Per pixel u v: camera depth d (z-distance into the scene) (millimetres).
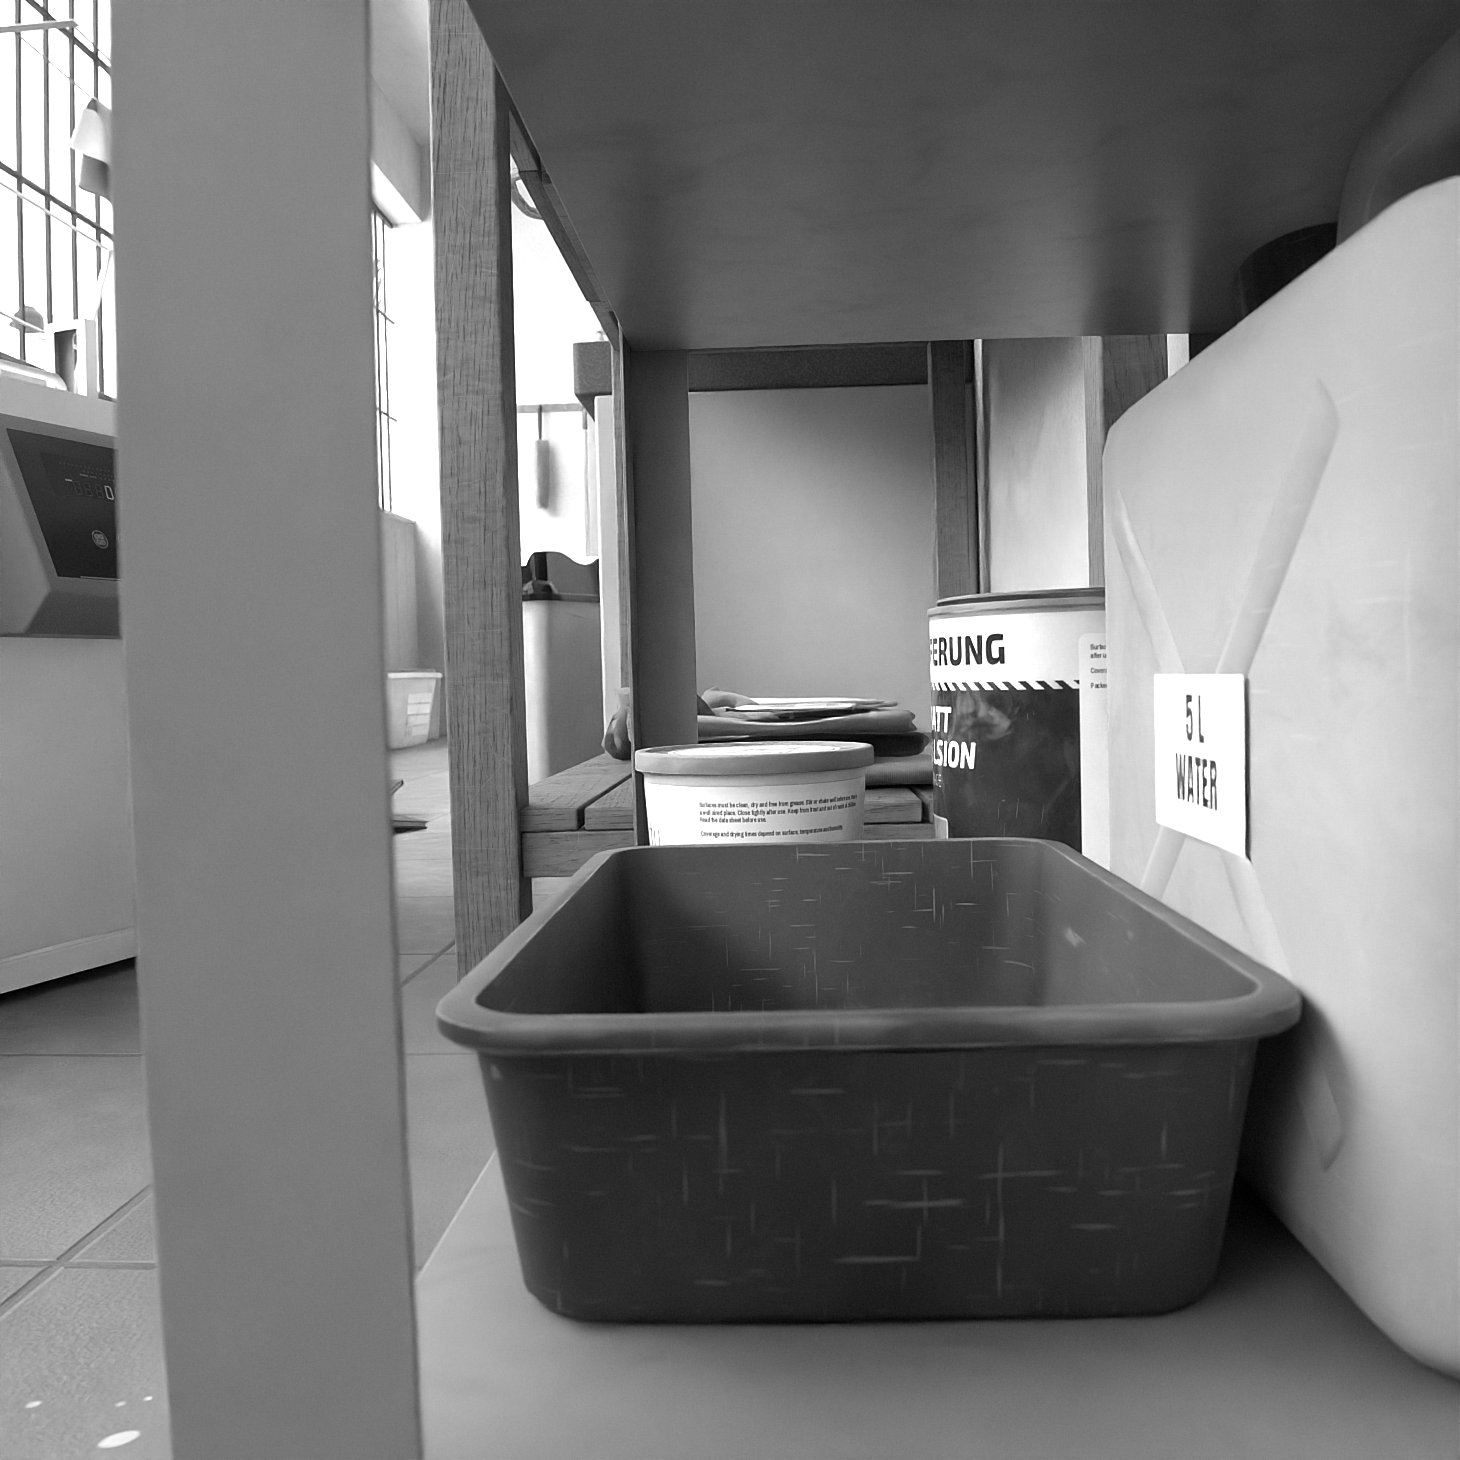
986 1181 249
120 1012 934
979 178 500
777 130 451
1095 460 844
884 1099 248
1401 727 220
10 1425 399
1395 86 420
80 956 1028
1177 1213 249
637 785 745
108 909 1058
